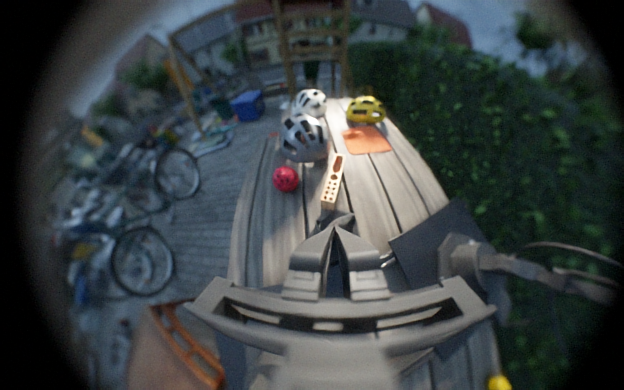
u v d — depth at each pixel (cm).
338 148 50.9
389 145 53.9
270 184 42.0
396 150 50.5
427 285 21.0
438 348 12.3
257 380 7.2
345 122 63.2
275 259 29.2
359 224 33.9
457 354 11.3
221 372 24.1
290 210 36.7
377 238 31.5
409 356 13.9
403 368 11.7
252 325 17.7
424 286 21.0
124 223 38.7
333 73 226.8
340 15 88.2
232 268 51.0
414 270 23.3
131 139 181.1
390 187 40.1
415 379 10.4
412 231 28.4
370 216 35.0
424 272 22.7
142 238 68.8
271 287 22.7
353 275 5.7
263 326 17.3
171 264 76.6
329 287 22.9
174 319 35.6
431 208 35.2
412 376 11.1
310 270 6.2
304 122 38.9
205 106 318.3
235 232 61.5
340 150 50.2
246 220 65.5
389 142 53.7
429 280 21.5
